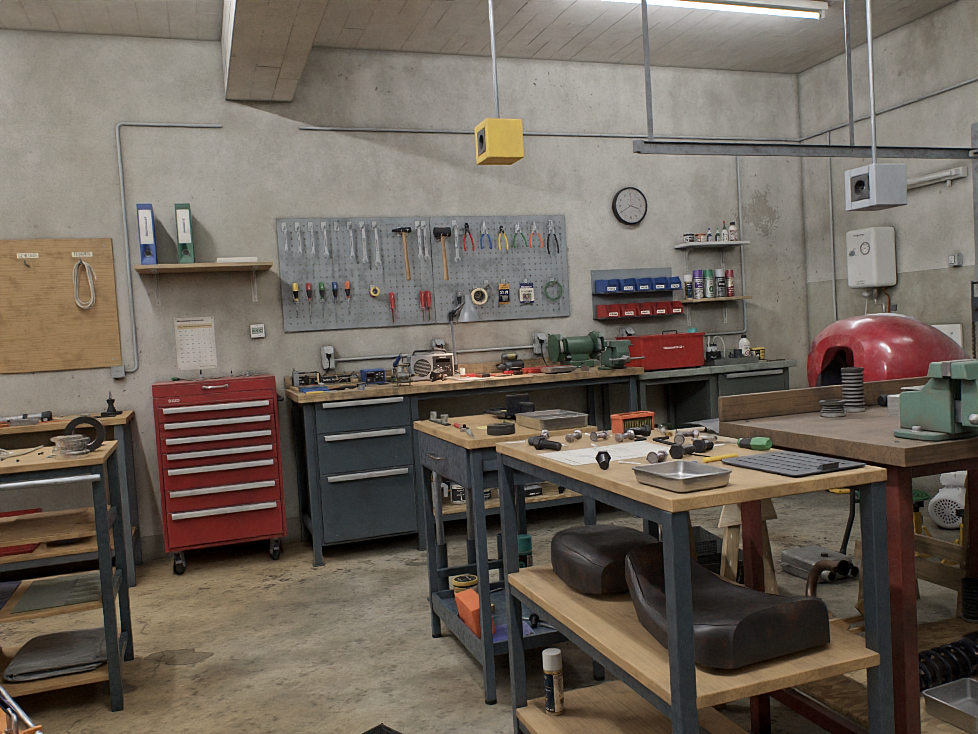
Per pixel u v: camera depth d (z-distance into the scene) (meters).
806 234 6.097
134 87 4.571
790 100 6.047
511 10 4.515
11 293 4.385
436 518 3.286
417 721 2.528
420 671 2.902
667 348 5.093
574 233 5.493
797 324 6.122
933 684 2.098
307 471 4.722
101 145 4.523
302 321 4.898
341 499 4.354
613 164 5.576
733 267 5.920
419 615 3.481
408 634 3.268
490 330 5.312
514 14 4.575
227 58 4.243
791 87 6.047
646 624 1.777
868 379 2.764
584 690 2.399
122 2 4.109
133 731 2.577
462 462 2.636
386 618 3.469
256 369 4.831
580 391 5.539
